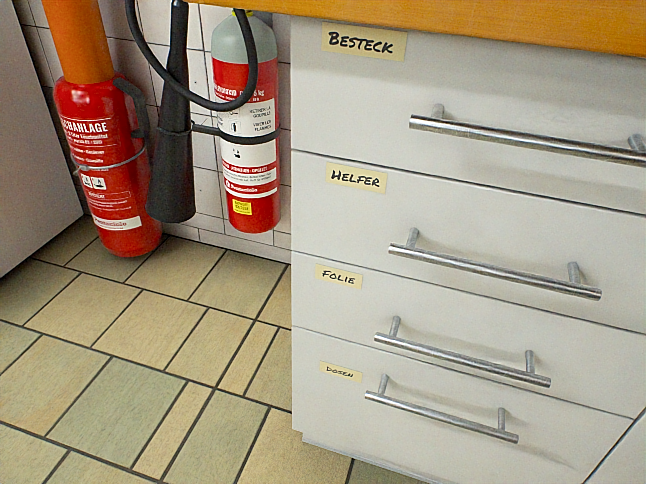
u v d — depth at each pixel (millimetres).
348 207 508
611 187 409
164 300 1266
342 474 915
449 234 489
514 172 428
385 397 624
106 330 1178
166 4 1047
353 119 446
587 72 364
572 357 534
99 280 1316
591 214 429
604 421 578
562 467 656
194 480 894
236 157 1043
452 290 532
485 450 687
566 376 554
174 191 1124
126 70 1182
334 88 434
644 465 602
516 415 622
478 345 569
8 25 1130
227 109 958
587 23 310
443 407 659
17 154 1229
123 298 1265
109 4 1090
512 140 368
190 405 1020
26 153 1254
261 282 1337
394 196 482
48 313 1212
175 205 1147
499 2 318
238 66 916
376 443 767
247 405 1026
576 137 394
